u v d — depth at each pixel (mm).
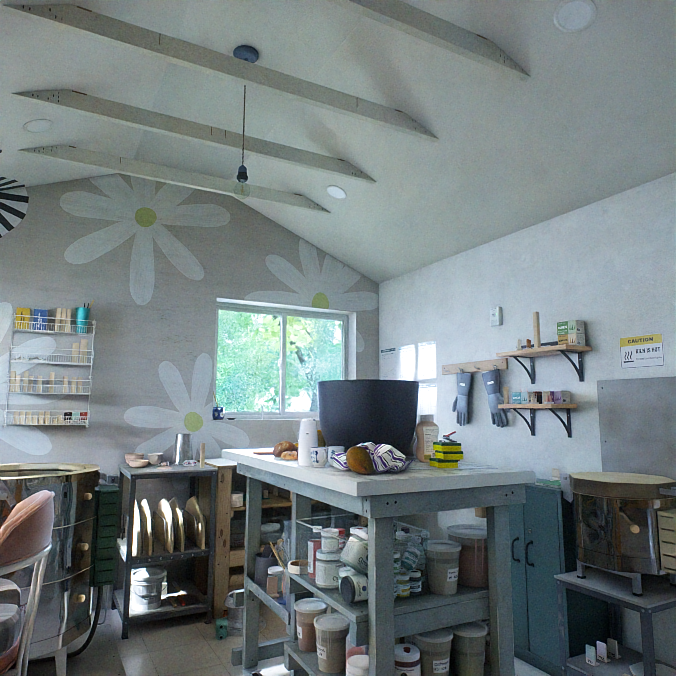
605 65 2143
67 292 3537
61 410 3439
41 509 1229
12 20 2000
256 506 2471
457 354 3759
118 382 3621
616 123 2375
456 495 1596
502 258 3443
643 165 2538
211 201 4085
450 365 3789
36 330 3325
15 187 3446
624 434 2628
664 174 2545
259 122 3221
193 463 3484
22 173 3283
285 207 4054
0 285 3360
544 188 2910
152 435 3684
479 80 2412
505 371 3355
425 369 4063
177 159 3766
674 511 2181
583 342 2834
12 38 2094
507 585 1692
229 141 2924
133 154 3560
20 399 3339
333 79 2704
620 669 2307
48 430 3392
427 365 4045
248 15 2391
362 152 3153
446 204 3338
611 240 2776
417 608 1576
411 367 4220
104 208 3710
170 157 3736
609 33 2021
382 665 1460
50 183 3566
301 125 3116
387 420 1902
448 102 2589
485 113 2573
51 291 3493
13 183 3378
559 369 3003
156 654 2784
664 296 2516
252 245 4203
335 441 1956
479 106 2547
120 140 3290
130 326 3700
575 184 2803
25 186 3484
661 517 2165
